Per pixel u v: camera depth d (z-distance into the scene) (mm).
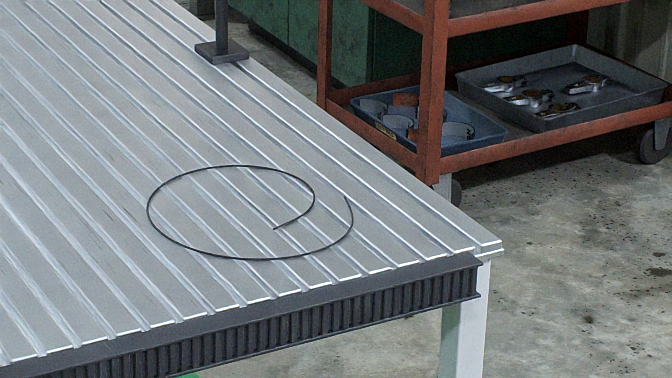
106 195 1914
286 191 1936
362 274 1772
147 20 2487
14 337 1617
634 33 4322
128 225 1862
